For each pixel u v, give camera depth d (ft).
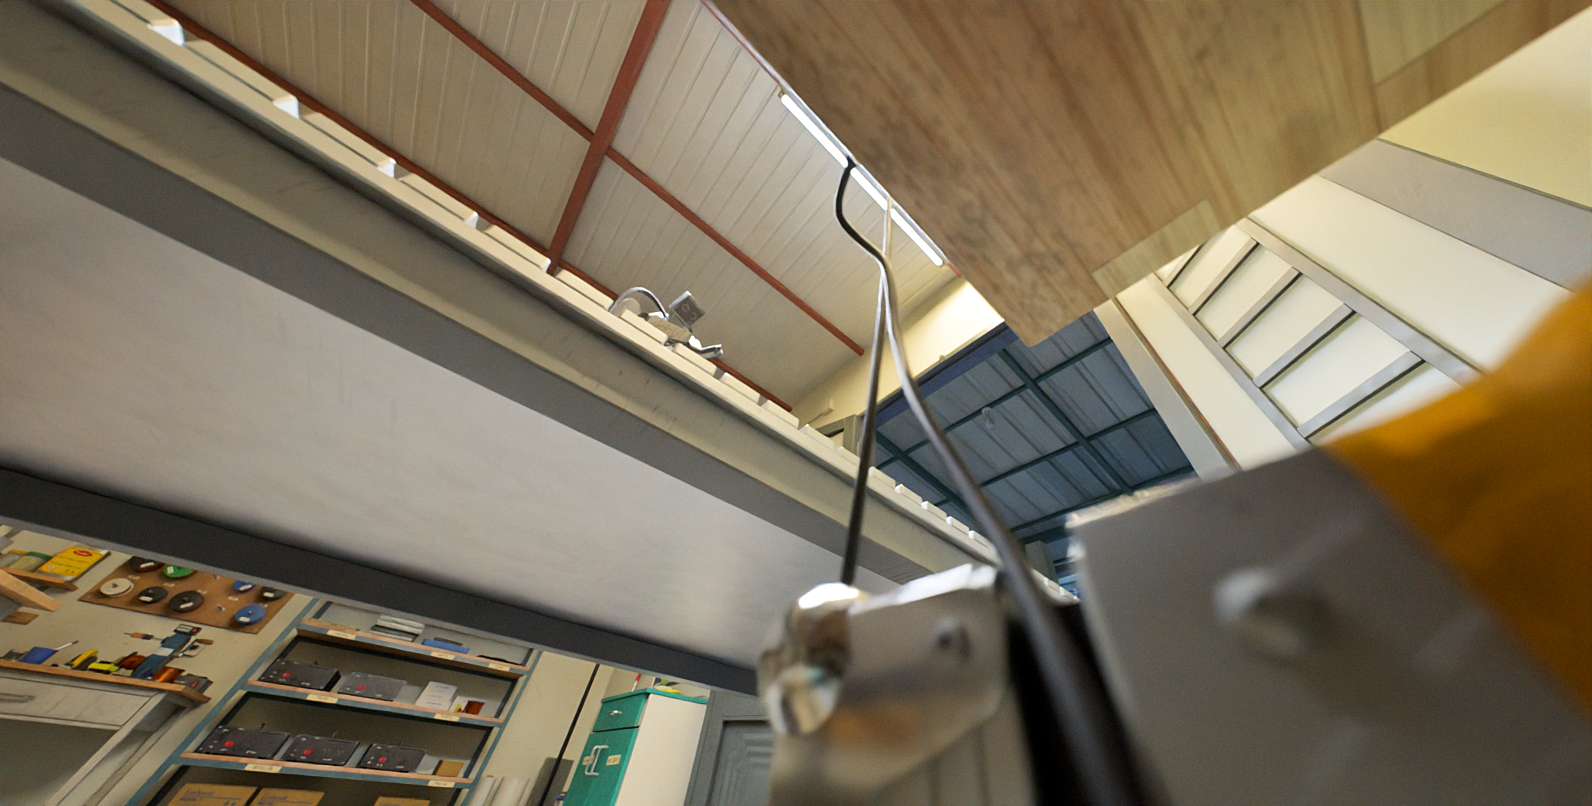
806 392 11.140
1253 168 0.503
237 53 6.551
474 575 2.096
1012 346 9.217
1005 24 0.428
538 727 10.117
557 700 10.578
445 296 0.746
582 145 7.236
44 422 1.349
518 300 0.834
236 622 7.997
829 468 1.225
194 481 1.573
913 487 12.945
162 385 1.166
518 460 1.312
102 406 1.261
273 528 1.845
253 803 6.712
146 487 1.639
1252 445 3.154
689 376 1.001
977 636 0.199
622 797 5.565
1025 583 0.203
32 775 6.259
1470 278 2.199
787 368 10.590
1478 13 0.399
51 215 0.808
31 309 0.992
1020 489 12.372
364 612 9.151
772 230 8.063
